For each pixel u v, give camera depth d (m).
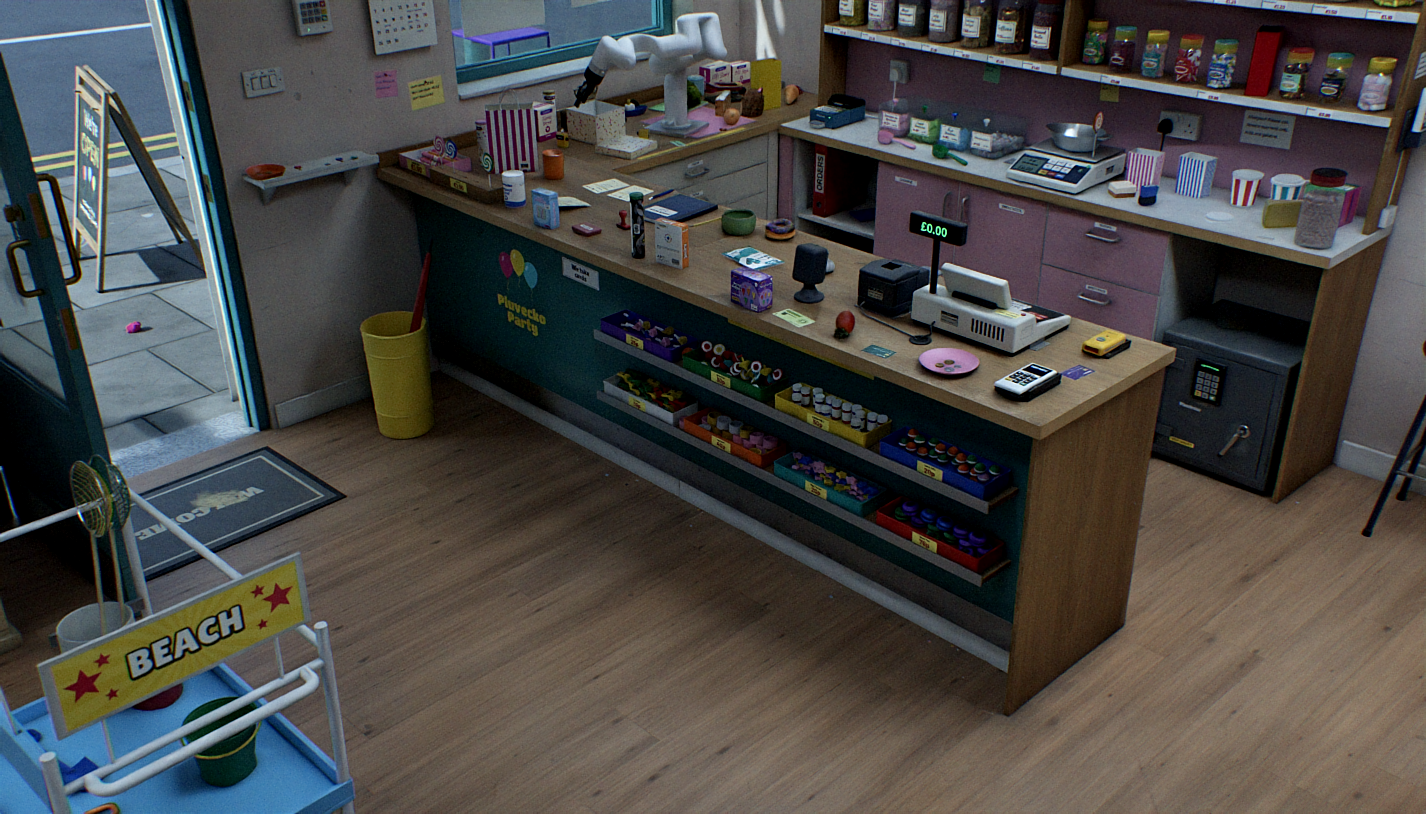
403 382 5.208
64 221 3.834
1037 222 5.148
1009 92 5.534
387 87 5.257
